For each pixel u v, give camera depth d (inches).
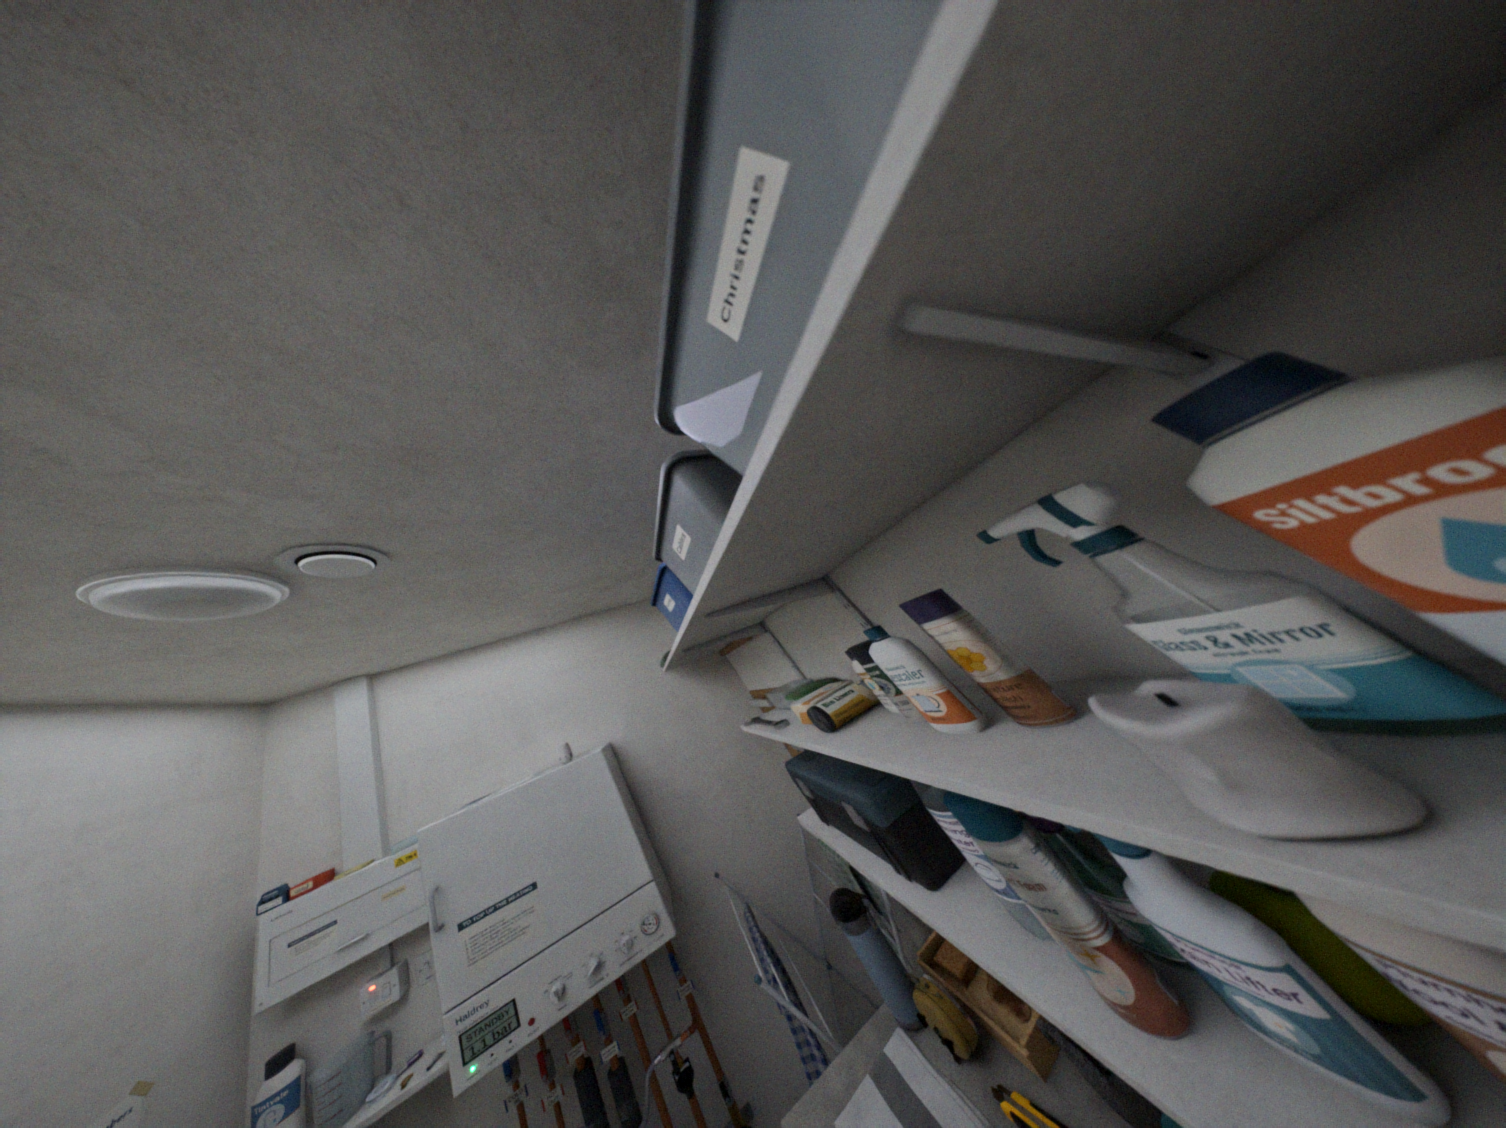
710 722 59.96
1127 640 13.54
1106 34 3.21
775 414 7.11
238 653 34.97
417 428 20.63
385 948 37.59
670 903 41.02
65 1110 23.79
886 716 20.91
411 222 13.18
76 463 16.06
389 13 9.57
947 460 12.88
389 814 44.58
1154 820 7.15
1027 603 16.11
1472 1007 7.33
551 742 53.24
